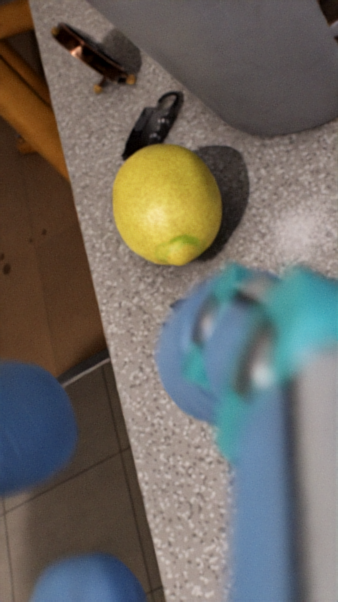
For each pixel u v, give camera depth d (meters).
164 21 0.493
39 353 1.996
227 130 0.644
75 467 1.766
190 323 0.093
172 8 0.480
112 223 0.660
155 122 0.676
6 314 2.131
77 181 0.710
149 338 0.580
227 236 0.589
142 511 1.625
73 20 0.846
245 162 0.617
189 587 0.471
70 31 0.700
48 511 1.745
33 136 1.595
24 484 0.106
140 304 0.600
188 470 0.510
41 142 1.609
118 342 0.593
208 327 0.085
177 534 0.492
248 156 0.618
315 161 0.581
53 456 0.106
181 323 0.094
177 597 0.472
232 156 0.627
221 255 0.583
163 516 0.503
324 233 0.546
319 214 0.556
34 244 2.214
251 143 0.623
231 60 0.524
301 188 0.576
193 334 0.089
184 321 0.094
